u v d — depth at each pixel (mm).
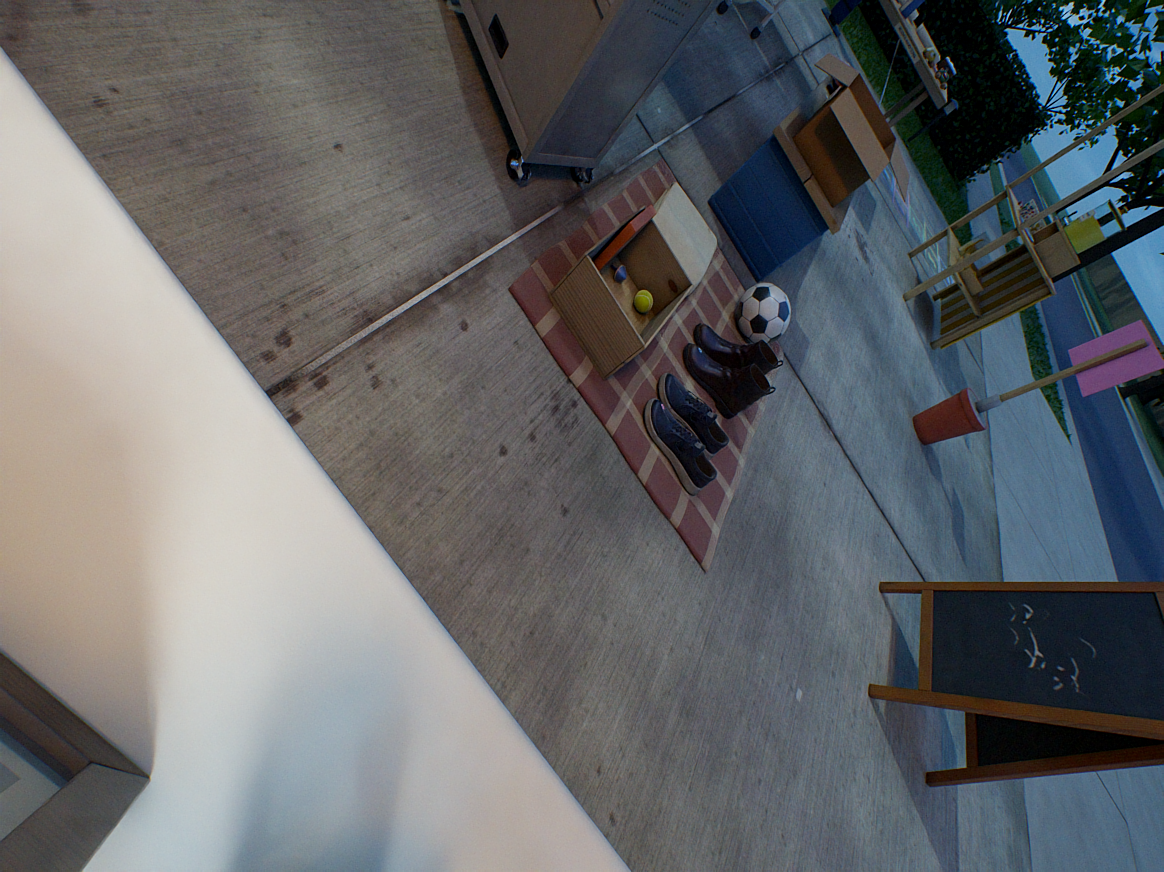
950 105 6059
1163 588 1638
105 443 228
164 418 245
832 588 1976
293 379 1000
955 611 1952
